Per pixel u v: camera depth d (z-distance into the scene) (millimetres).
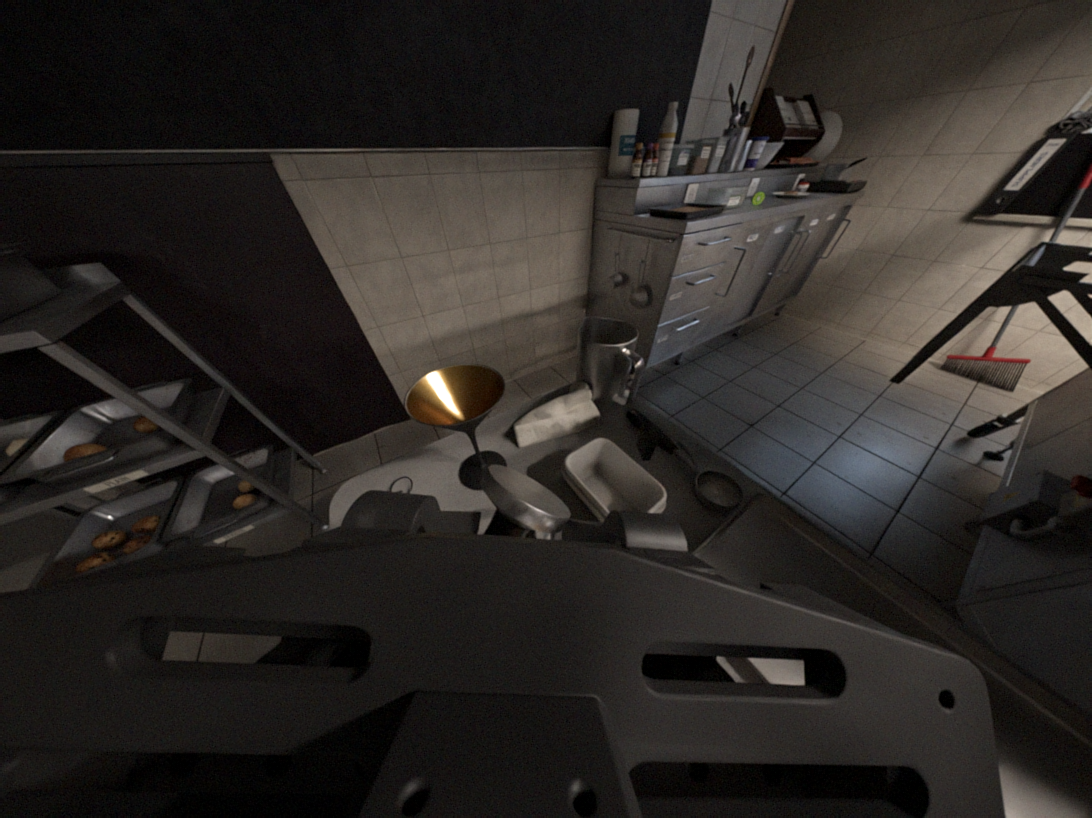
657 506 305
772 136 1626
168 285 819
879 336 2032
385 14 745
